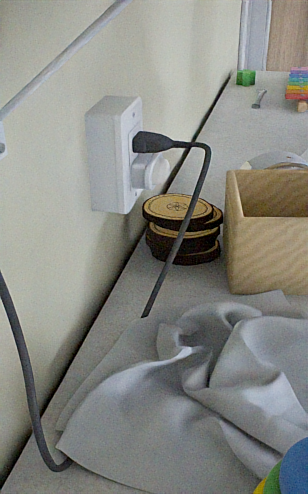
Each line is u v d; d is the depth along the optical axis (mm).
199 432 535
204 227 752
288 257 684
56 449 522
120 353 616
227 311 621
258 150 1111
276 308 691
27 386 420
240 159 1075
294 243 674
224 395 522
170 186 980
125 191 629
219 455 509
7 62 428
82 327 674
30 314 527
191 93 1116
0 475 511
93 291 695
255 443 514
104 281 733
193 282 741
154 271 763
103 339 648
